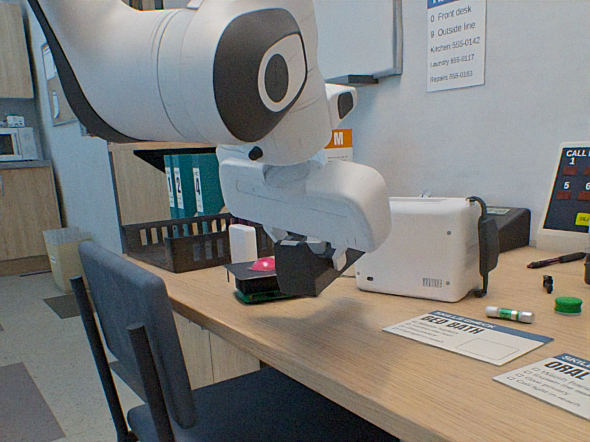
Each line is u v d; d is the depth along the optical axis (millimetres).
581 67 987
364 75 1372
